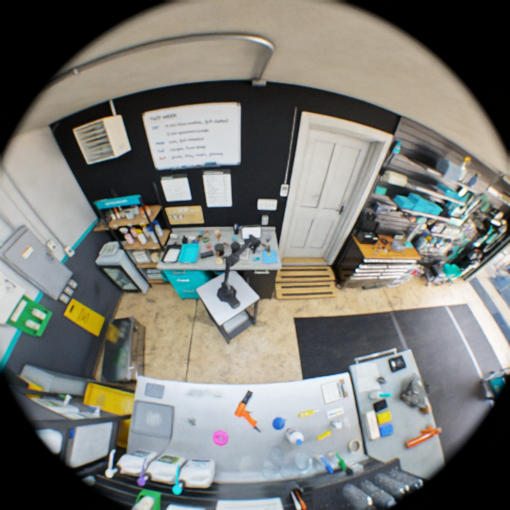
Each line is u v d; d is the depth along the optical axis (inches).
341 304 97.94
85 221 62.36
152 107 39.80
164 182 62.10
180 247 75.06
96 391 40.73
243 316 81.29
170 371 68.97
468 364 62.94
